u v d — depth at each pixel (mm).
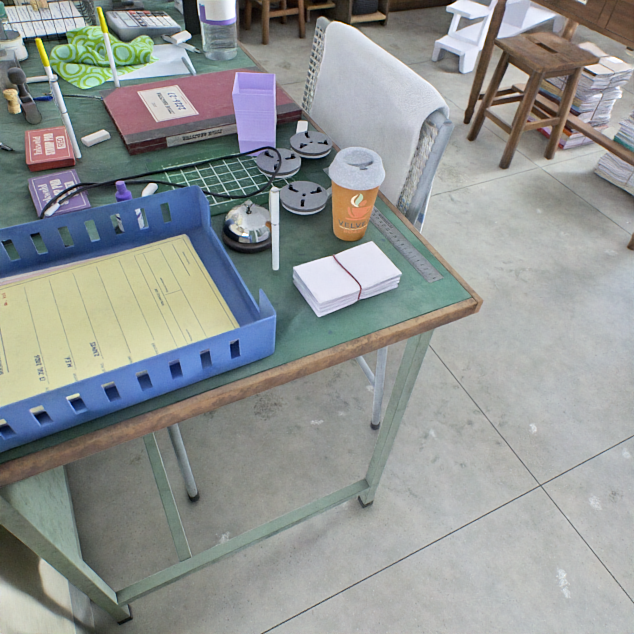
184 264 679
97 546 1166
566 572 1180
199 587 1120
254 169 862
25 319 602
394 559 1180
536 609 1125
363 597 1124
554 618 1115
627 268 1913
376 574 1156
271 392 1467
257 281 689
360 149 693
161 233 734
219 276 686
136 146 871
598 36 3544
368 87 883
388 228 779
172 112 941
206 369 564
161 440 1350
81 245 689
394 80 819
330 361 621
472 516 1256
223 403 581
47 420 530
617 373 1578
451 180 2250
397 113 816
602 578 1175
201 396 564
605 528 1253
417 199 842
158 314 618
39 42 827
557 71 2083
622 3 1732
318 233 764
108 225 687
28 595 762
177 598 1104
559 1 1934
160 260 682
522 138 2532
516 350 1619
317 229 770
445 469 1336
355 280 664
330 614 1098
